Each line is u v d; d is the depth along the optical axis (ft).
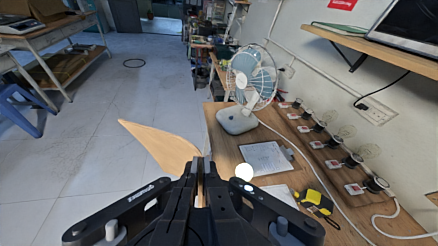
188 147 0.636
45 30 4.744
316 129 2.411
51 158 4.179
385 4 1.852
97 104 6.069
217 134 2.263
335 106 2.488
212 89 6.059
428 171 1.557
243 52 1.748
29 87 5.256
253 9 5.186
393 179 1.819
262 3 4.611
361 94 2.123
